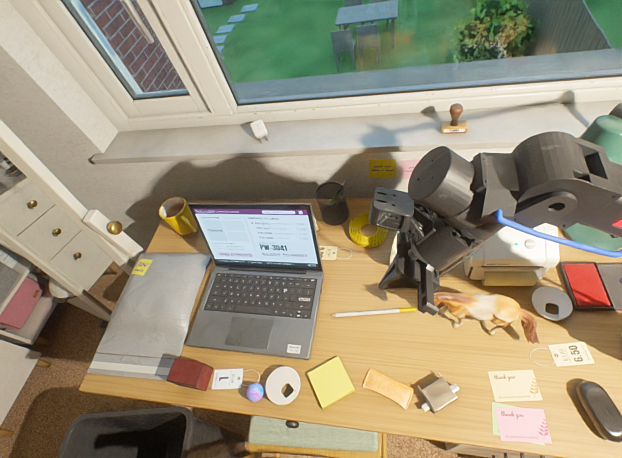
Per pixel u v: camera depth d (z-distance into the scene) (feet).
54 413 5.167
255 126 3.143
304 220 2.596
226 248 2.961
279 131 3.216
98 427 3.605
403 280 1.537
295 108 3.199
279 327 2.691
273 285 2.912
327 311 2.752
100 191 4.126
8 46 2.682
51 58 3.008
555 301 2.416
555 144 1.025
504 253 2.396
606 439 1.972
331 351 2.567
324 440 2.994
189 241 3.428
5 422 5.222
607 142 1.337
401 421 2.235
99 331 5.841
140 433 4.122
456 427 2.165
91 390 2.724
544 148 1.032
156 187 3.910
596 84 2.650
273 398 2.379
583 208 1.032
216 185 3.735
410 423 2.220
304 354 2.537
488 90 2.807
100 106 3.450
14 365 4.991
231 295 2.929
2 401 4.844
